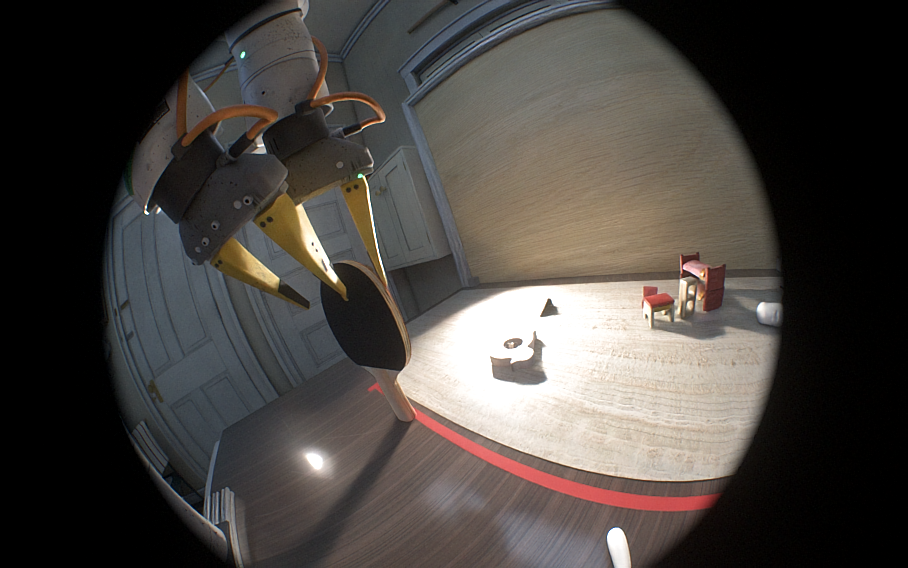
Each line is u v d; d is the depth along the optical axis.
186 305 0.532
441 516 0.135
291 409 0.385
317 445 0.265
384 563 0.080
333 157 0.126
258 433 0.297
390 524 0.130
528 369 0.323
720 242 0.199
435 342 0.538
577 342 0.333
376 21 0.552
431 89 0.644
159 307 0.376
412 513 0.143
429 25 0.472
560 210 0.589
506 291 0.736
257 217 0.091
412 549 0.098
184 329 0.513
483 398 0.298
